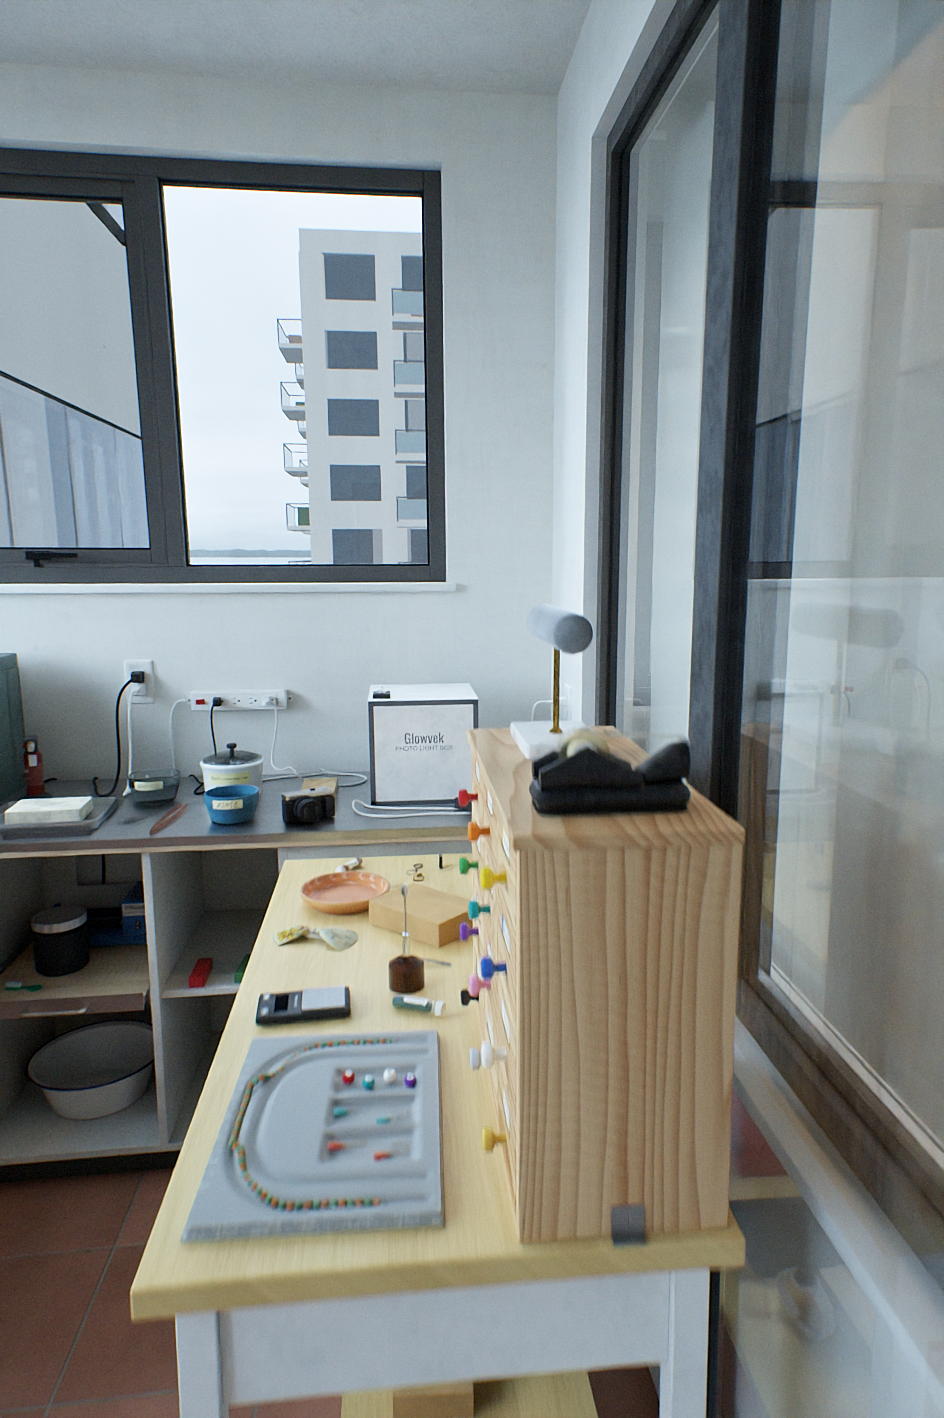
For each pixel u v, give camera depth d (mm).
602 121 1795
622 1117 813
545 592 2412
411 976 1278
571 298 2086
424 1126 969
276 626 2357
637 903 779
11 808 1961
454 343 2281
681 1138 822
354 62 2062
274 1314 829
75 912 2104
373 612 2376
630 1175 823
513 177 2229
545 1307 856
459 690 2179
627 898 777
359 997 1273
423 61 2057
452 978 1328
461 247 2244
